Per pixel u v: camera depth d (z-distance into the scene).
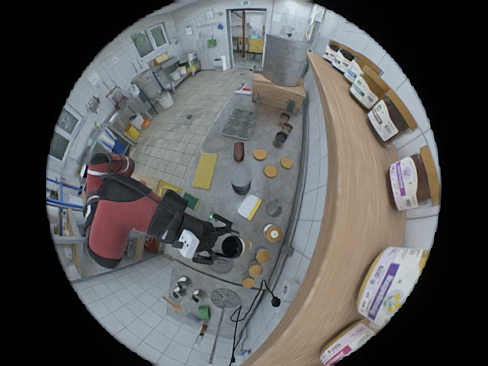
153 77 1.240
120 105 1.136
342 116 0.094
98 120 0.826
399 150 0.085
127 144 1.573
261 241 0.588
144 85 1.193
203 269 0.546
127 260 0.730
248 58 2.760
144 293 0.497
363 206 0.068
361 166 0.078
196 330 0.386
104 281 0.275
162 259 1.188
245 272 0.545
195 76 2.368
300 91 0.628
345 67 0.123
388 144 0.075
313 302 0.051
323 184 0.413
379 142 0.089
